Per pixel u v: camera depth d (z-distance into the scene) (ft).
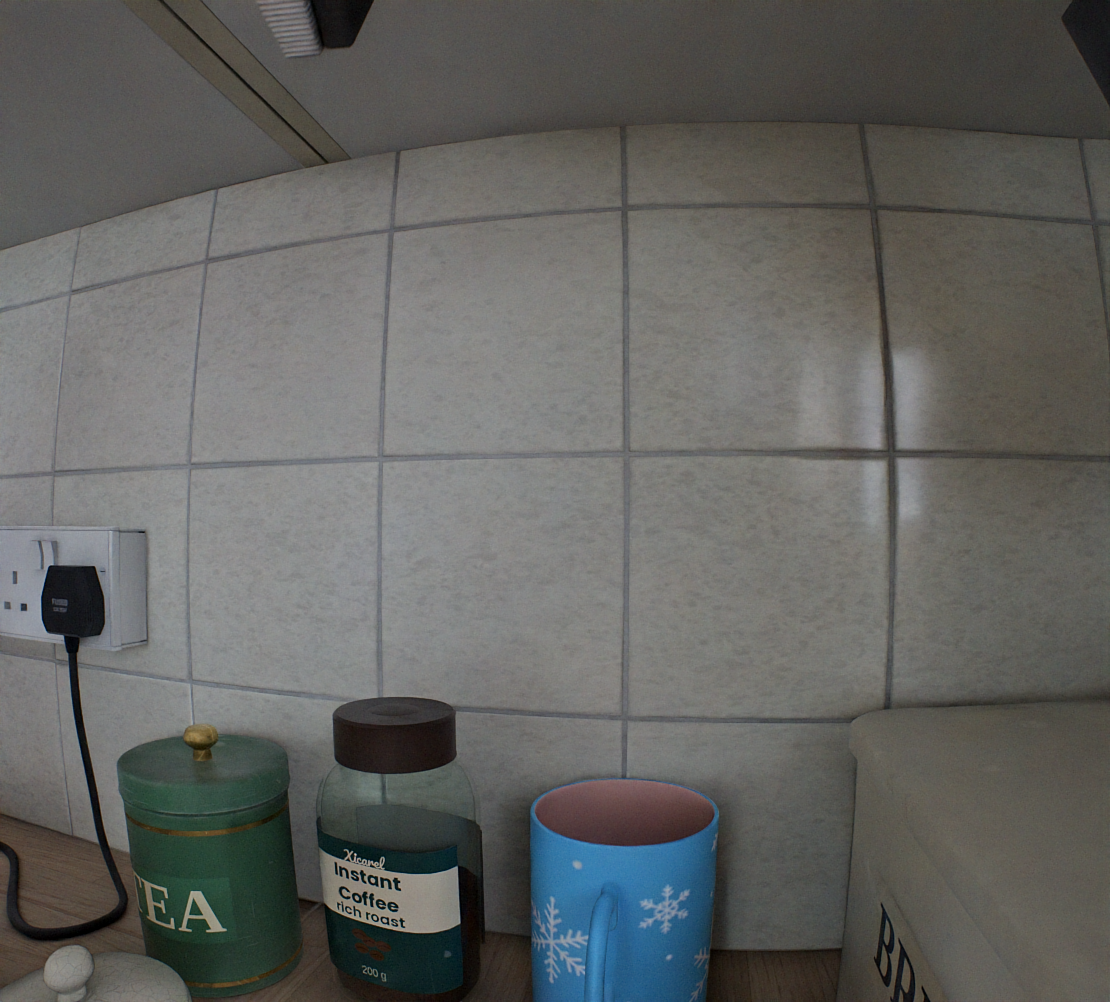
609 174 1.338
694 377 1.303
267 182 1.480
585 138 1.349
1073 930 0.407
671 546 1.305
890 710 1.117
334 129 1.312
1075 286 1.168
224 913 1.041
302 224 1.458
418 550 1.390
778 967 1.192
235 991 1.037
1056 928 0.413
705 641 1.290
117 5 0.861
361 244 1.429
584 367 1.339
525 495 1.355
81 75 1.005
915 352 1.230
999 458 1.204
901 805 0.754
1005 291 1.197
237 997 1.036
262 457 1.458
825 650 1.251
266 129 1.280
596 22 1.005
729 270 1.295
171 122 1.197
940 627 1.213
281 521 1.447
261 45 1.004
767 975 1.168
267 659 1.448
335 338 1.433
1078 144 1.165
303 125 1.283
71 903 1.250
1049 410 1.179
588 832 1.252
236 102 1.165
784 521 1.270
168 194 1.504
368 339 1.420
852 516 1.248
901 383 1.234
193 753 1.170
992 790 0.705
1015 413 1.193
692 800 1.191
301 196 1.461
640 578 1.313
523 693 1.348
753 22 0.980
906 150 1.232
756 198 1.287
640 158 1.328
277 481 1.450
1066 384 1.173
